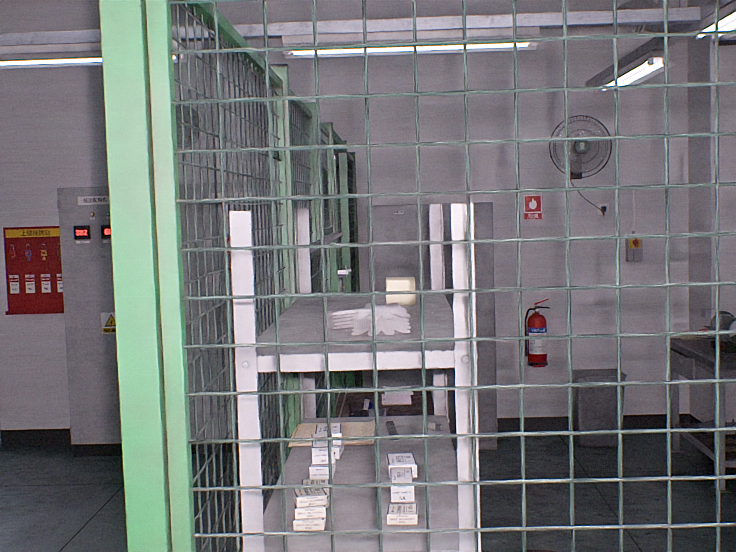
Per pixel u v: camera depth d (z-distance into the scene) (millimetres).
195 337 6708
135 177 1097
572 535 1141
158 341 1118
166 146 1106
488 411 6620
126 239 1103
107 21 1085
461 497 1528
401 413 3875
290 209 2596
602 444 6657
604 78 6277
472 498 1528
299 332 1784
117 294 1109
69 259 6691
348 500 1817
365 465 2058
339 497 1838
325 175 4222
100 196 6650
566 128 1104
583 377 6586
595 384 1123
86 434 6784
